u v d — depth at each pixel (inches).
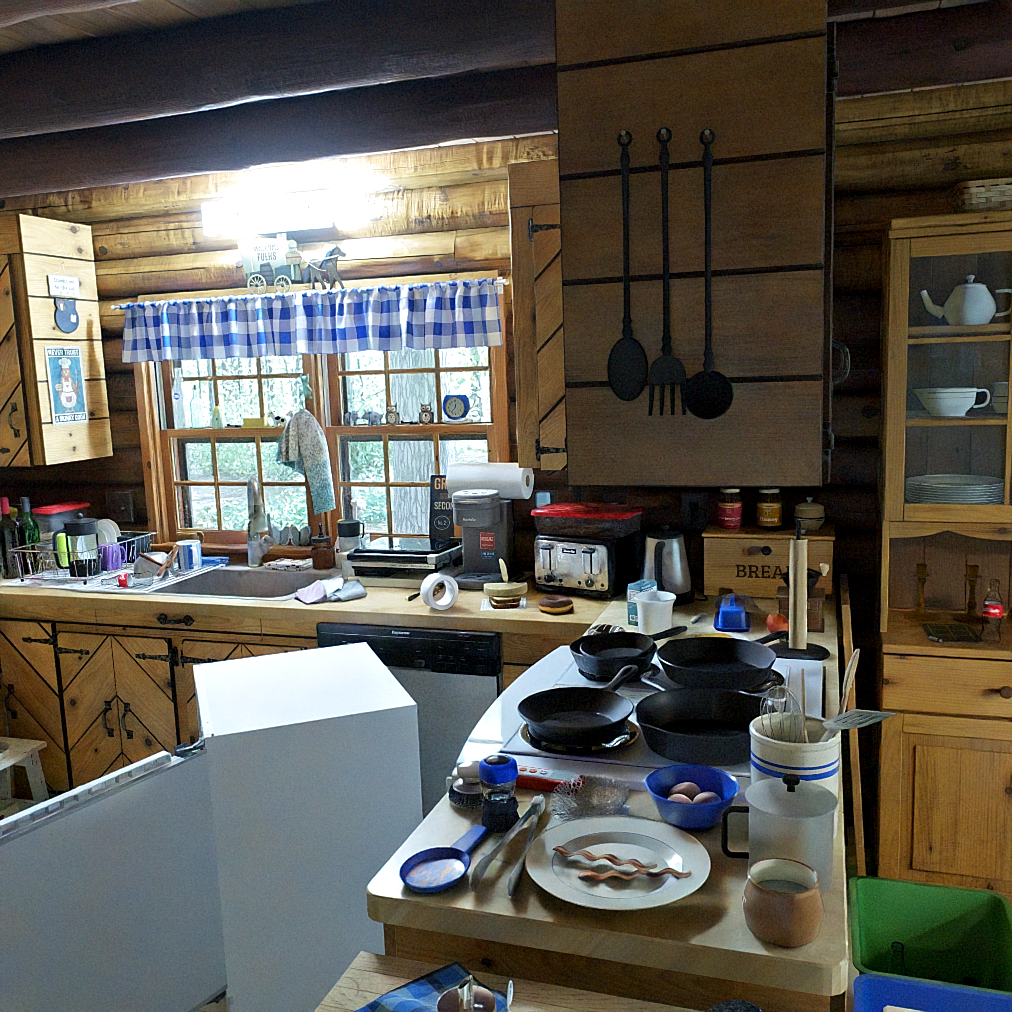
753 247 54.23
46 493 162.04
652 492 129.62
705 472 56.97
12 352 140.71
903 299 102.81
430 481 140.49
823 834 51.74
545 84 96.02
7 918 71.61
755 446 55.84
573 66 55.97
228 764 88.29
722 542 116.56
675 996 49.80
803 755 56.32
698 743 65.04
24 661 135.95
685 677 81.25
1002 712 102.72
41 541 145.78
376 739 92.92
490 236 131.42
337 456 145.06
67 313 145.70
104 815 78.20
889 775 107.46
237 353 141.74
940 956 92.05
